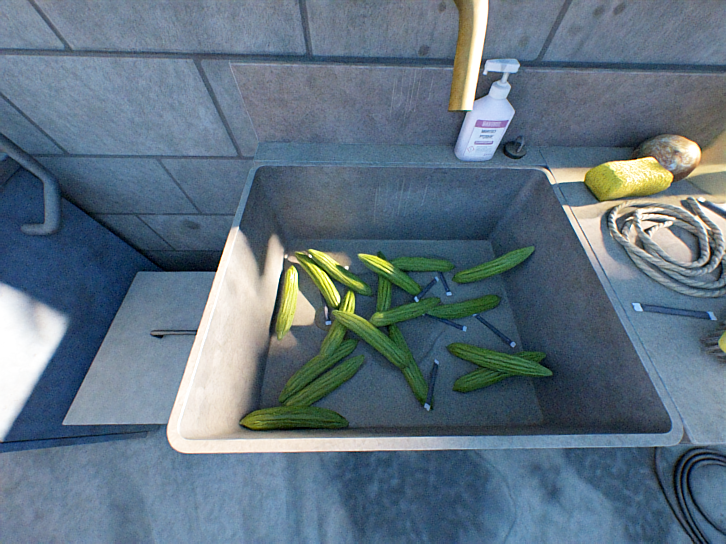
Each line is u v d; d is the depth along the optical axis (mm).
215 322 362
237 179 666
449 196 584
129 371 700
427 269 651
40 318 635
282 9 387
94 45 422
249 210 471
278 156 519
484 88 454
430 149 542
